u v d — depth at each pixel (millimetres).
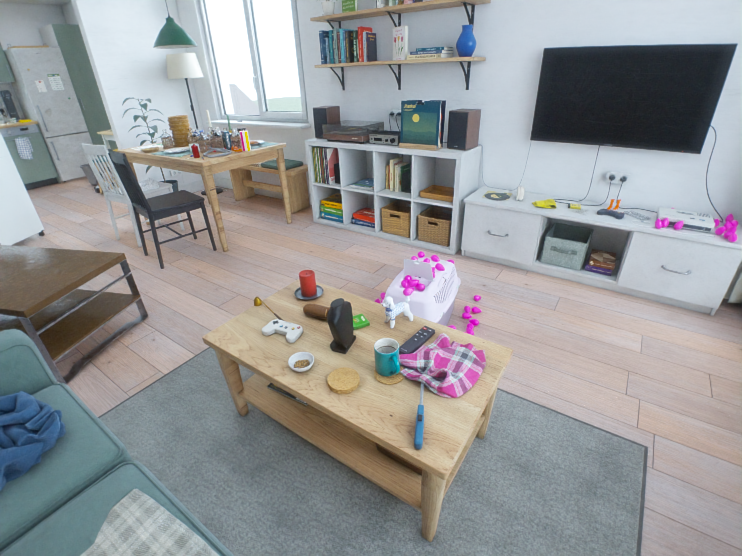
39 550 747
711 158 2102
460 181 2651
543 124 2464
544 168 2652
